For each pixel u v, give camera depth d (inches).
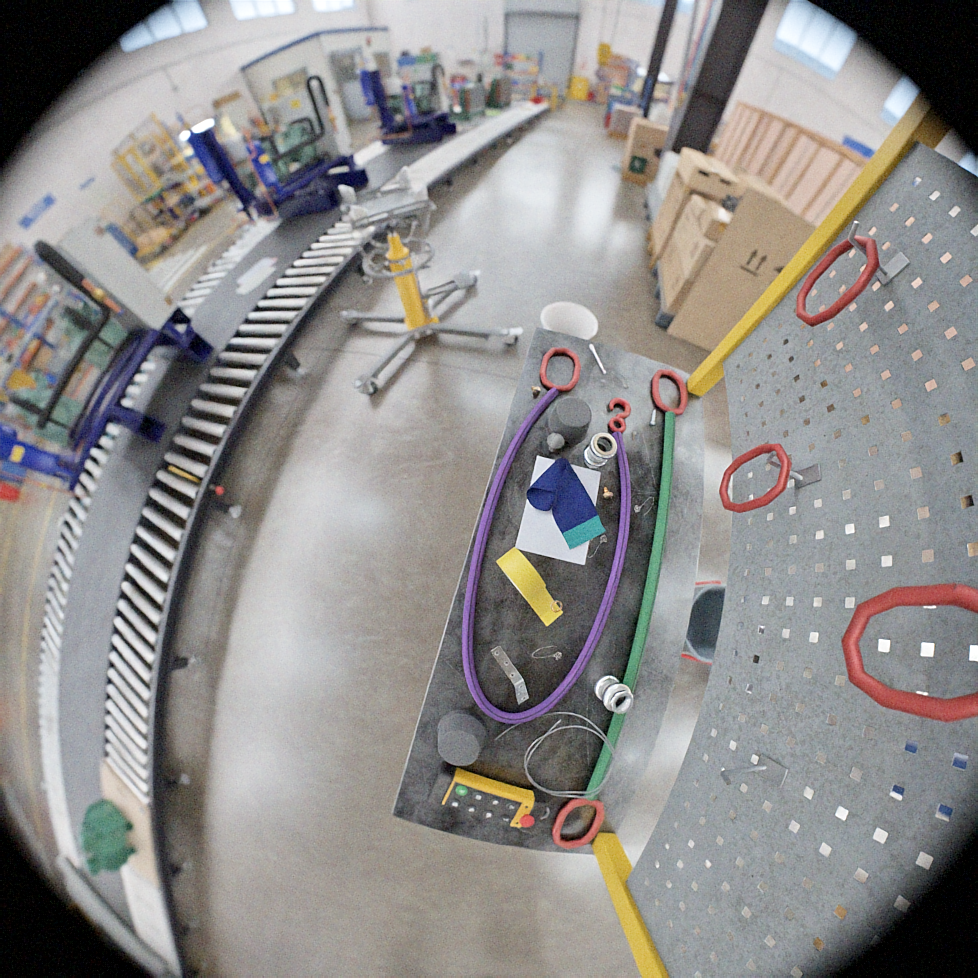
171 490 50.71
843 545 7.06
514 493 20.15
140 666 30.29
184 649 40.89
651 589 17.46
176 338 40.98
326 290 54.95
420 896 27.98
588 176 91.58
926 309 3.24
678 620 17.56
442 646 17.48
